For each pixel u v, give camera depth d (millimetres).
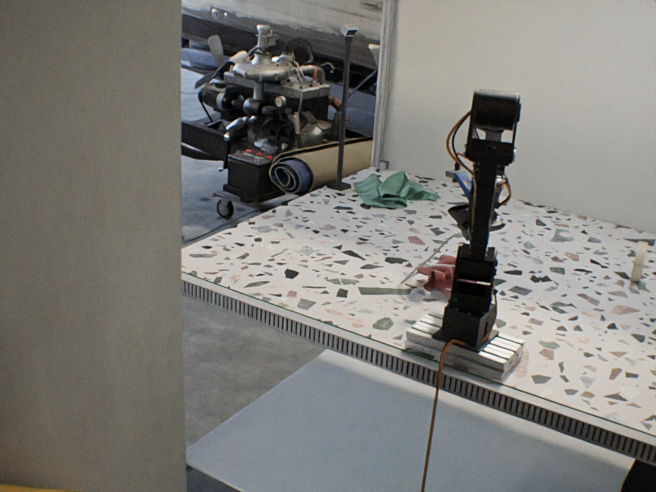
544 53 2567
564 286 2138
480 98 1448
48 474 1035
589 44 2479
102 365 1083
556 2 2495
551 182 2685
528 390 1657
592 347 1837
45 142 903
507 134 2721
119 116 998
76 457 1078
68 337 1012
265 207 4643
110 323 1078
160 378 1207
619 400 1633
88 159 970
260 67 4585
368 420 2662
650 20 2354
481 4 2632
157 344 1181
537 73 2600
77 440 1072
